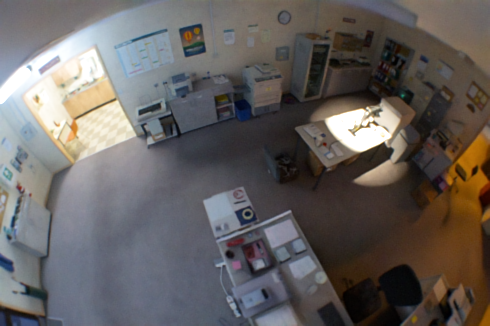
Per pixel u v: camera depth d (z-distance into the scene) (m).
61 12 0.183
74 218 2.433
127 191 2.847
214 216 1.866
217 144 3.483
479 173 2.760
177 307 1.779
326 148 2.362
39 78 1.621
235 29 2.878
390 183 2.833
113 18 1.802
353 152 2.341
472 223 1.971
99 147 3.578
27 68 0.869
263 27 3.018
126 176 3.048
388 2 0.522
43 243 1.828
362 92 4.827
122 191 2.845
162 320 1.640
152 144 3.545
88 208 2.591
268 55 3.565
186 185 2.930
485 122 1.780
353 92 4.772
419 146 3.424
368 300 1.374
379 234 2.284
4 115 1.348
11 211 1.367
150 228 2.454
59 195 2.716
